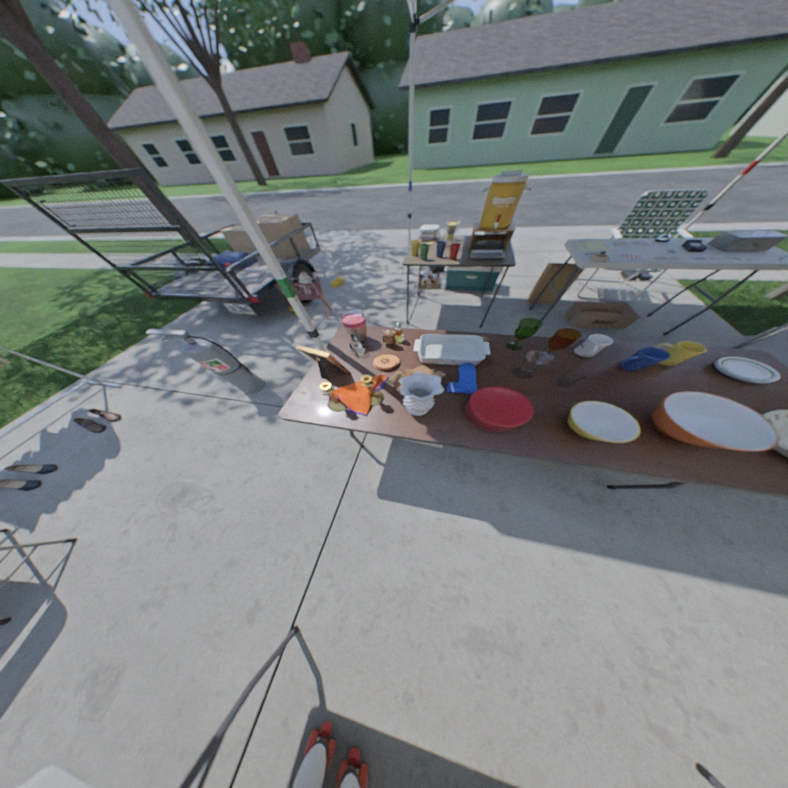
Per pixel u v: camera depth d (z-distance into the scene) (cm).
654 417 63.1
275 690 80.8
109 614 97.3
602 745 69.6
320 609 94.0
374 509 117.8
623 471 59.3
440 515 114.0
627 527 105.6
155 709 79.7
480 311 236.6
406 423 73.2
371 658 84.2
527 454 63.8
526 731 72.0
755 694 73.8
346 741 73.0
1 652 91.8
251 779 69.7
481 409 66.5
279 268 76.3
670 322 203.8
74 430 166.3
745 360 79.0
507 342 96.9
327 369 93.0
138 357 222.3
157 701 80.9
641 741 69.6
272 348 217.5
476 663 81.8
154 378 199.5
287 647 87.5
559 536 105.0
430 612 91.3
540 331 207.6
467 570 99.1
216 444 150.3
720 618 85.1
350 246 407.5
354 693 79.2
